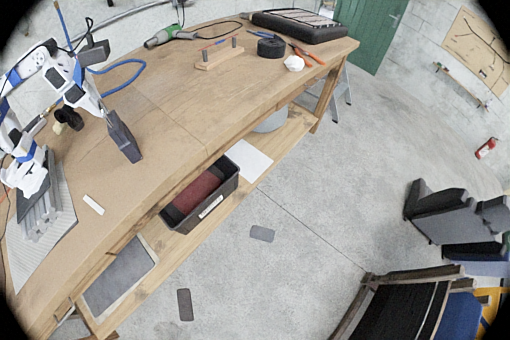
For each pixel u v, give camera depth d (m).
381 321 0.628
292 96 0.681
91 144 0.355
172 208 0.970
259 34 0.695
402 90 2.322
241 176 1.104
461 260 0.771
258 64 0.548
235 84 0.478
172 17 0.700
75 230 0.247
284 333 0.811
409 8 1.407
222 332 0.802
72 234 0.242
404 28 1.686
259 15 0.736
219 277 0.974
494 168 1.555
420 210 0.990
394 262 1.019
